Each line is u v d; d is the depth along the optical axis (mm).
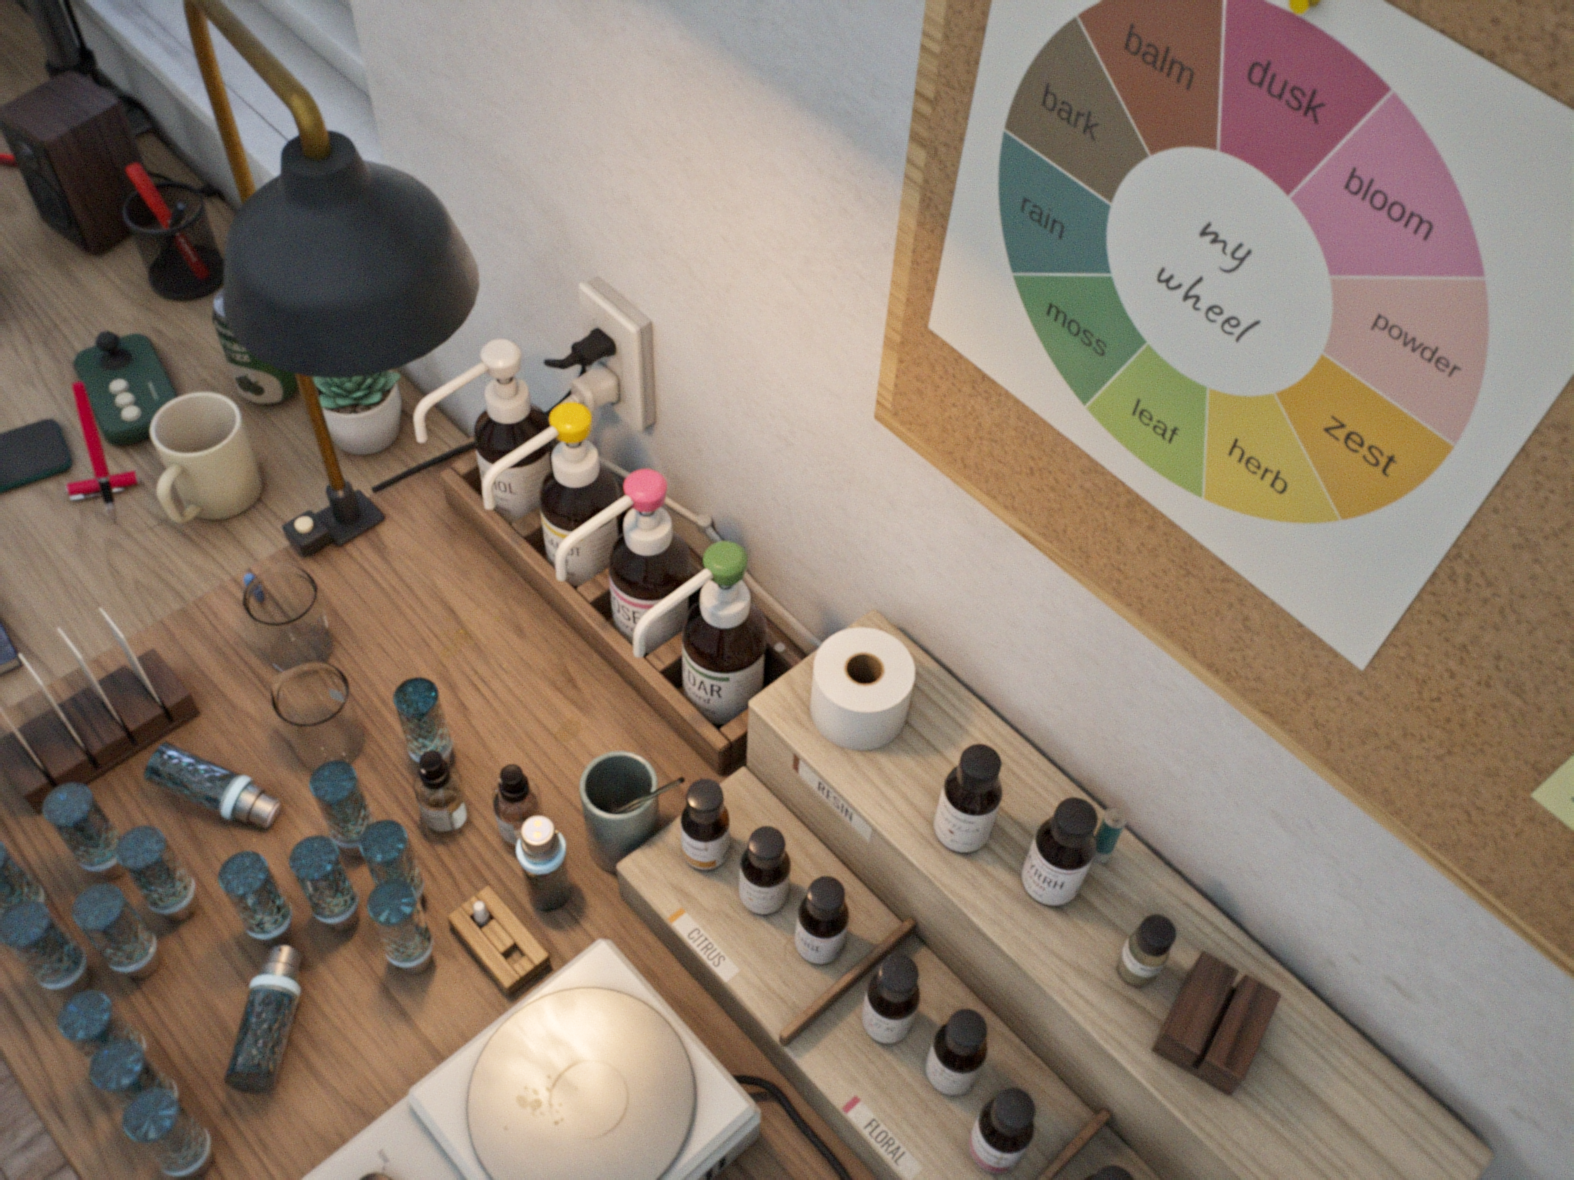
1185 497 768
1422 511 656
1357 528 691
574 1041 946
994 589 976
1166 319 710
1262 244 644
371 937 1051
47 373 1571
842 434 1015
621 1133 914
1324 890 882
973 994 992
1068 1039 923
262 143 1511
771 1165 970
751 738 1051
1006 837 967
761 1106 992
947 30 717
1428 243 583
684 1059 942
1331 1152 856
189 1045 1001
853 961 1002
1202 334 698
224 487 1432
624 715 1166
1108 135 676
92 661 1176
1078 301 749
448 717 1159
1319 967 929
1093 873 954
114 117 1598
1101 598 872
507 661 1192
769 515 1162
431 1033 1012
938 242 808
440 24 1133
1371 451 660
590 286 1150
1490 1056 849
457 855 1090
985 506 911
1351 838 837
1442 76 541
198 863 1078
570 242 1166
